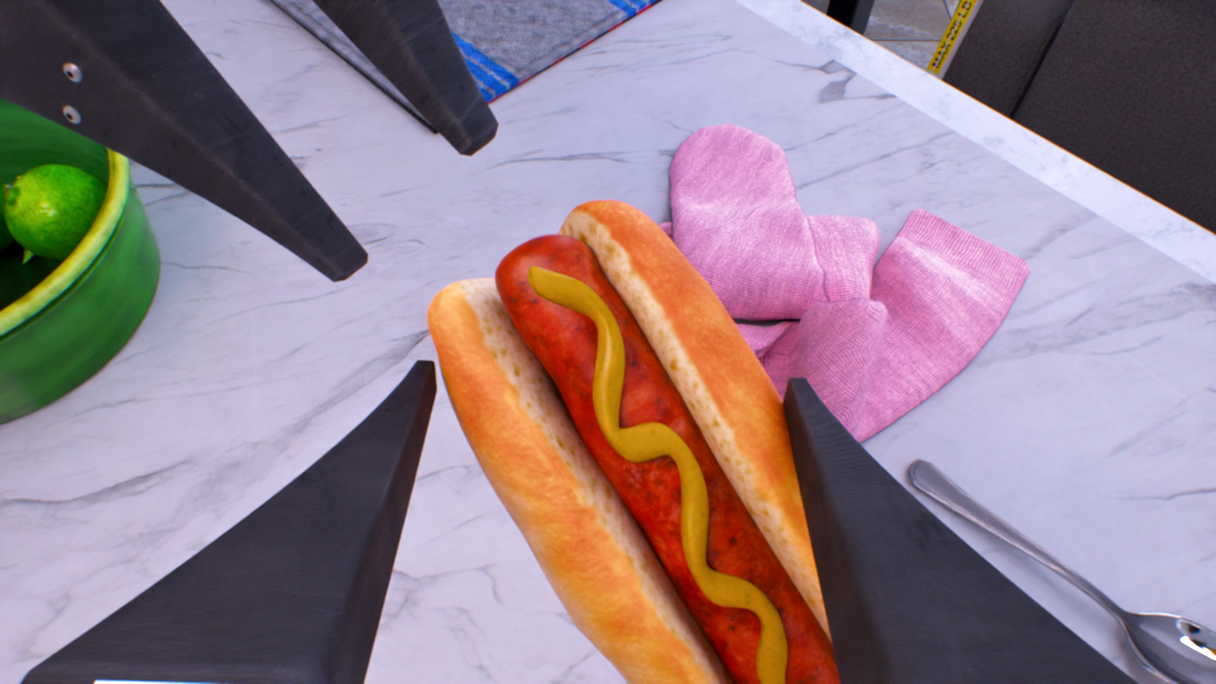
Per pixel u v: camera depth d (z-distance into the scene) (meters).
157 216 0.554
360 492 0.142
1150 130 1.201
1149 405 0.488
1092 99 1.233
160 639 0.114
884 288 0.514
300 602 0.121
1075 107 1.258
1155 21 1.113
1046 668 0.119
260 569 0.126
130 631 0.115
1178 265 0.548
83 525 0.435
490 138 0.141
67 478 0.449
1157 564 0.435
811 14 0.695
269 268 0.532
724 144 0.591
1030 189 0.584
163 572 0.422
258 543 0.130
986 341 0.507
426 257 0.539
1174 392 0.494
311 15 0.665
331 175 0.578
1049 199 0.579
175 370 0.488
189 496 0.445
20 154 0.542
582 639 0.407
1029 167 0.599
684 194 0.563
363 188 0.572
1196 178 1.196
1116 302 0.530
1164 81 1.149
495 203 0.567
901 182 0.586
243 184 0.161
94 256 0.438
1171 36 1.111
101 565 0.423
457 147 0.137
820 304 0.448
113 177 0.462
